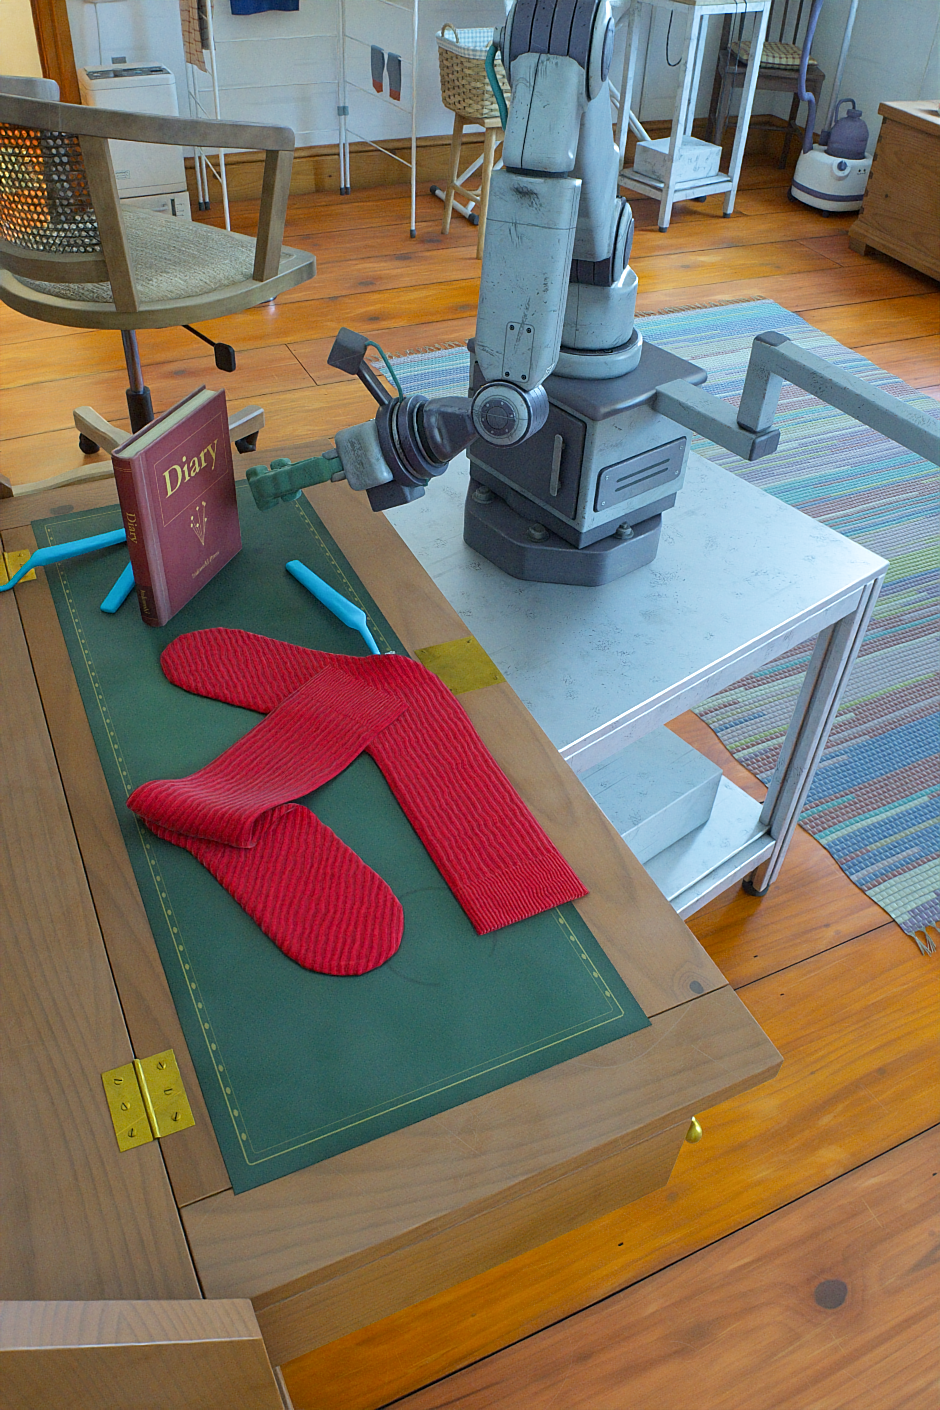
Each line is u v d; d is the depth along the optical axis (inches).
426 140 162.62
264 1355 19.09
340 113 151.60
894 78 159.47
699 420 41.23
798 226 158.99
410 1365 44.98
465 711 31.24
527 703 40.89
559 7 26.33
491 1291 47.42
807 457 105.07
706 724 75.93
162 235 80.49
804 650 82.34
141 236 80.08
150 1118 21.70
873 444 107.84
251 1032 23.36
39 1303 15.77
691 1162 52.29
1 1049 22.74
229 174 153.13
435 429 31.63
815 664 53.31
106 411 106.18
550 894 26.37
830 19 167.23
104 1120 21.70
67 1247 19.78
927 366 123.46
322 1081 22.59
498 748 30.33
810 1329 46.63
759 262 146.21
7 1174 20.74
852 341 127.56
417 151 162.70
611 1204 24.59
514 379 30.35
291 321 124.06
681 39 169.72
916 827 69.19
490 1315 46.65
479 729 30.87
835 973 60.86
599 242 36.45
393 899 26.03
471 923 25.81
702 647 43.89
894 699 78.55
